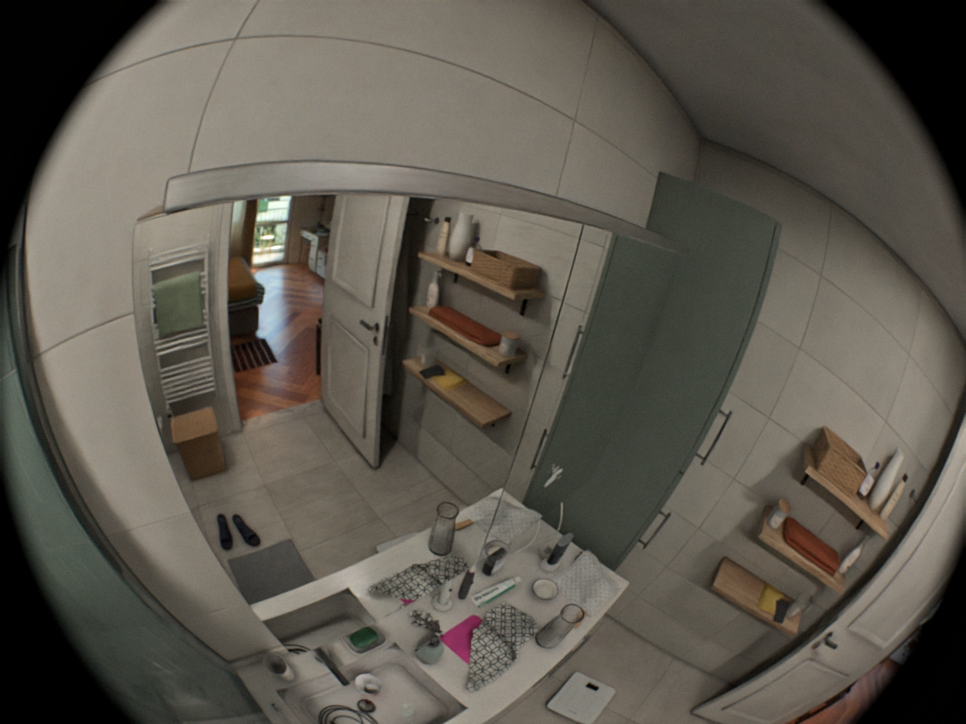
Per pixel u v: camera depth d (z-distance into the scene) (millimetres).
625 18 378
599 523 1278
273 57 183
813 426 959
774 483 1108
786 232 903
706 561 1366
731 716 802
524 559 1206
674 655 1507
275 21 142
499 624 921
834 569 698
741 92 465
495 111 434
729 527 1276
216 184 132
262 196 163
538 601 1051
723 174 1017
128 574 223
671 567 1508
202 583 391
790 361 1013
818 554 791
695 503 1395
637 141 721
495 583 1093
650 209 925
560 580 1141
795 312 961
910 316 473
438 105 372
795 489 1030
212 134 196
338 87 270
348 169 193
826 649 488
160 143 146
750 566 1189
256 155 254
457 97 381
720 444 1284
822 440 855
